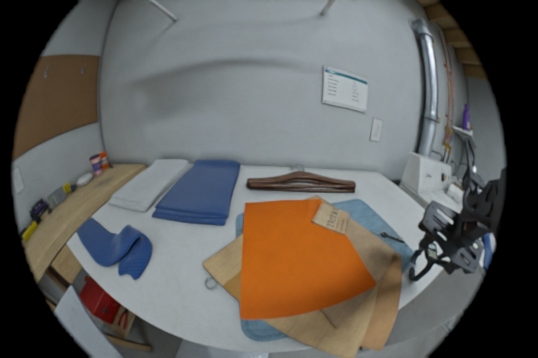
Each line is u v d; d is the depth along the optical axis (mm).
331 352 56
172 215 279
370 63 384
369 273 148
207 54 420
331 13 296
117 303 256
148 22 286
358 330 73
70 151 289
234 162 551
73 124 277
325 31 351
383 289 117
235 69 453
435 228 72
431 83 257
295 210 325
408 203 325
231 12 328
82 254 101
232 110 525
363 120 508
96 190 330
